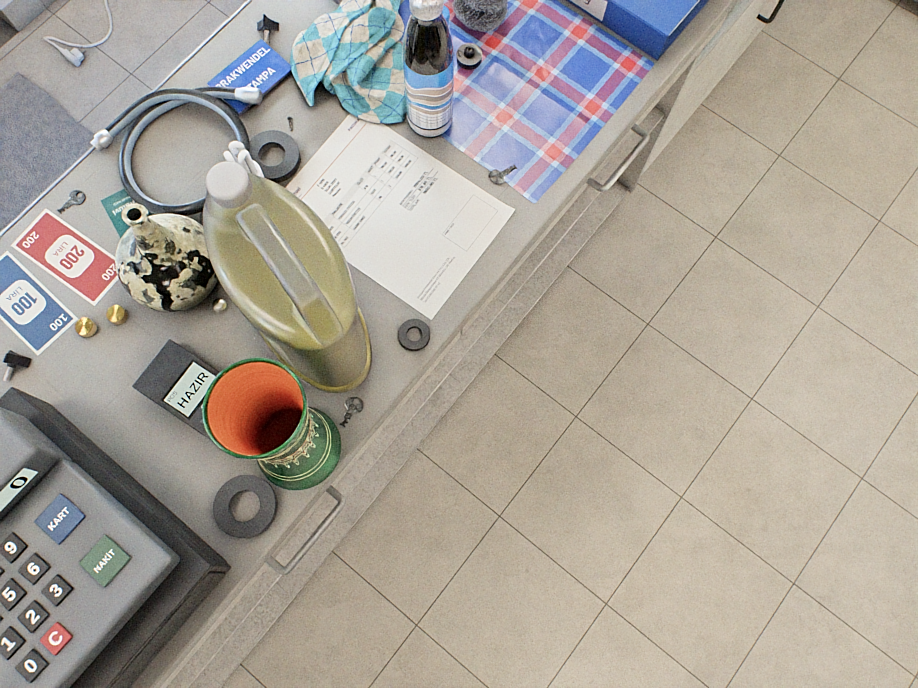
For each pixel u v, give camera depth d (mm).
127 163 1134
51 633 829
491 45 1211
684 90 1765
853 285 2124
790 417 2018
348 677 1834
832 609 1885
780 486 1968
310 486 1011
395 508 1945
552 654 1851
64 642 826
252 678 1832
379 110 1172
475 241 1117
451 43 999
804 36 2351
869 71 2317
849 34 2353
